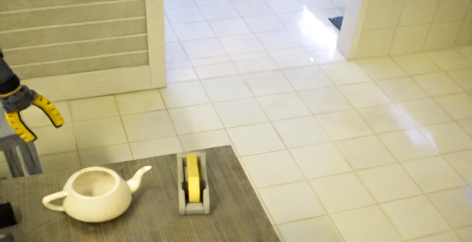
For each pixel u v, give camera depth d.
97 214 1.031
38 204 1.102
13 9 2.183
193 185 1.078
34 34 2.294
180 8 3.368
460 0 2.902
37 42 2.326
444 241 2.030
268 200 2.158
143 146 2.370
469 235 2.057
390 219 2.106
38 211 1.088
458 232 2.067
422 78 2.888
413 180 2.282
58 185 1.147
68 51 2.404
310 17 3.356
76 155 2.305
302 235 2.027
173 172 1.194
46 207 1.097
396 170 2.324
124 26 2.394
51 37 2.328
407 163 2.362
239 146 2.399
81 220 1.042
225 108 2.605
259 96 2.693
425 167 2.347
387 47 3.008
